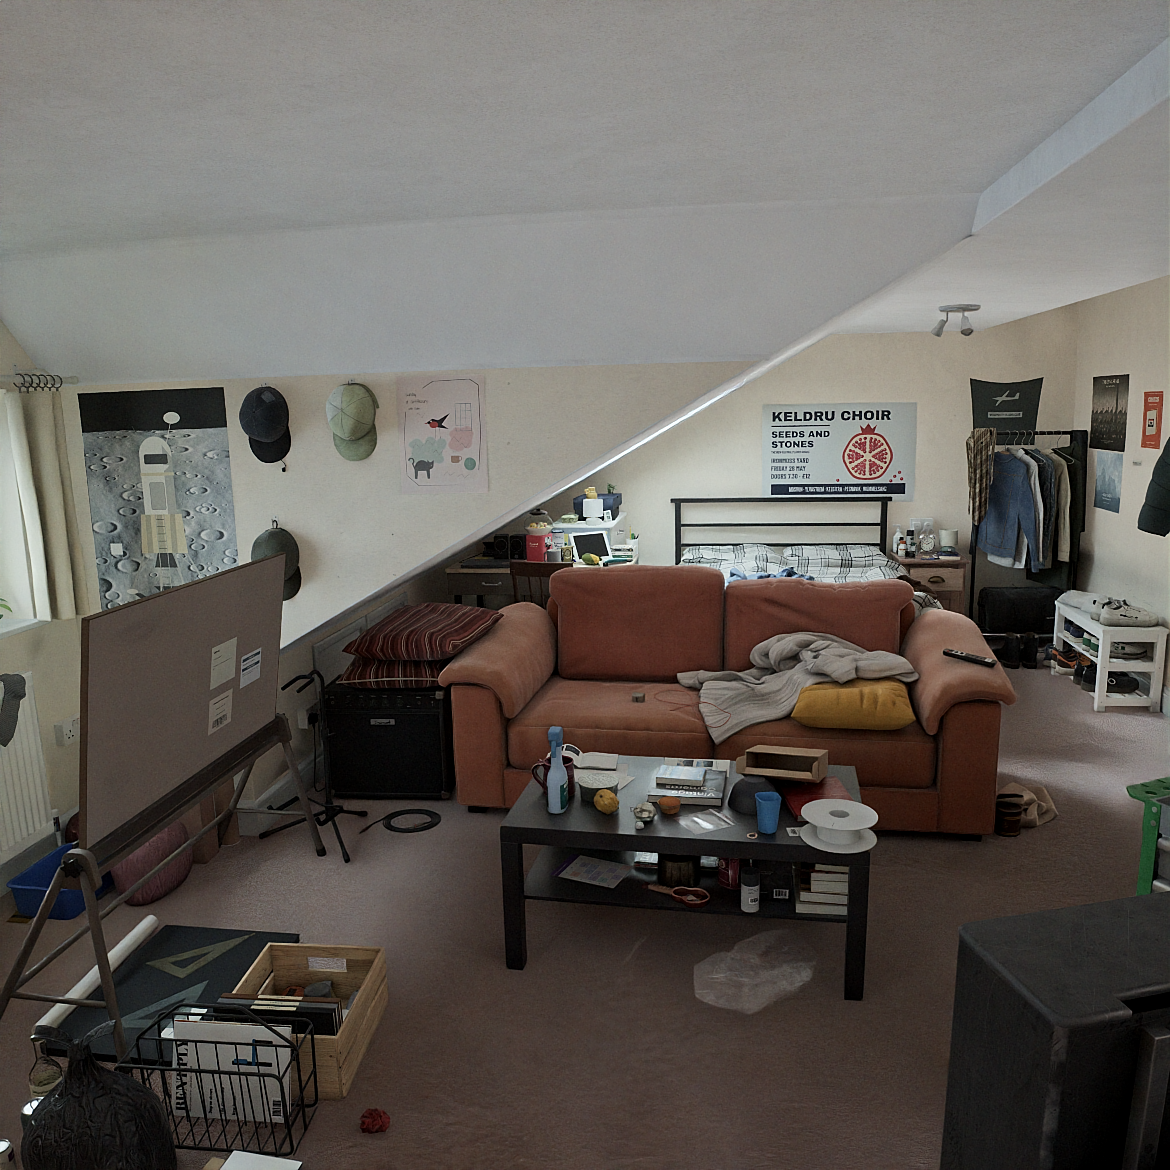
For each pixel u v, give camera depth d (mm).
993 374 6188
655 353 3125
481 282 2949
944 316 5199
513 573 5016
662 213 2691
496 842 3602
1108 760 4223
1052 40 1434
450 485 3326
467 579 5435
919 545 6462
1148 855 1931
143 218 2580
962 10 1324
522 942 2749
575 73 1574
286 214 2615
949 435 6301
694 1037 2440
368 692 3917
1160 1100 430
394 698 3929
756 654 3932
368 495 3380
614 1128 2126
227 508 3467
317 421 3357
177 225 2696
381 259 2907
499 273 2915
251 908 3138
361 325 3133
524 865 3412
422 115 1778
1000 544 6110
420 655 3758
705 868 2873
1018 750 4390
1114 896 3053
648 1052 2386
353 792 4013
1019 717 4847
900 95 1709
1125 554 5352
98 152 1921
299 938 2951
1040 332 6096
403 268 2929
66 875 2281
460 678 3681
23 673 3250
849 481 6450
